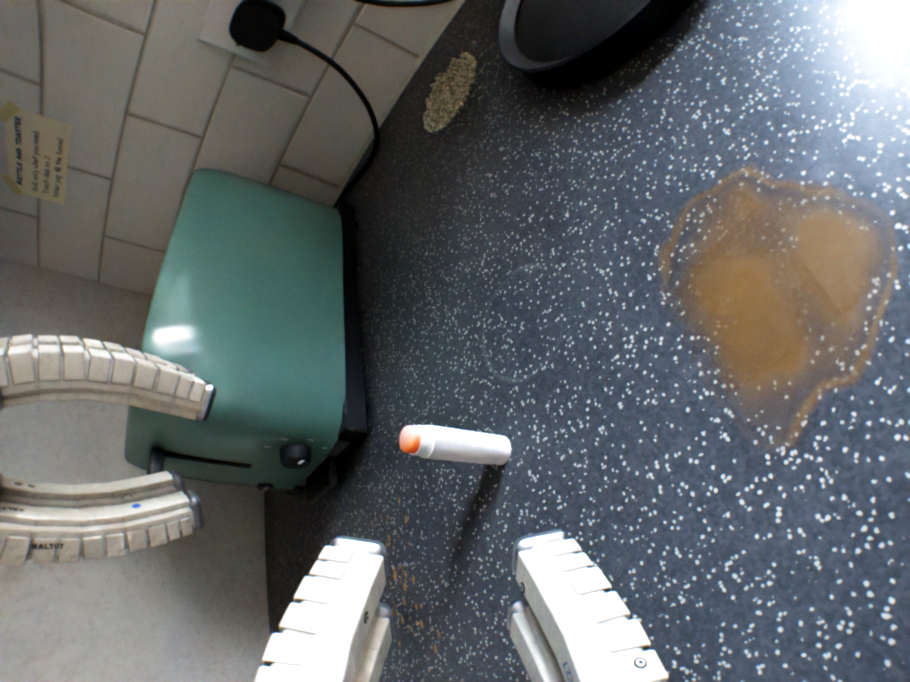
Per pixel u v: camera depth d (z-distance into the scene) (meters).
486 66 0.367
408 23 0.456
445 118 0.405
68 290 0.586
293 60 0.461
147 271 0.637
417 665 0.270
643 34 0.216
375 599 0.139
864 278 0.127
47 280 0.570
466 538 0.262
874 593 0.106
